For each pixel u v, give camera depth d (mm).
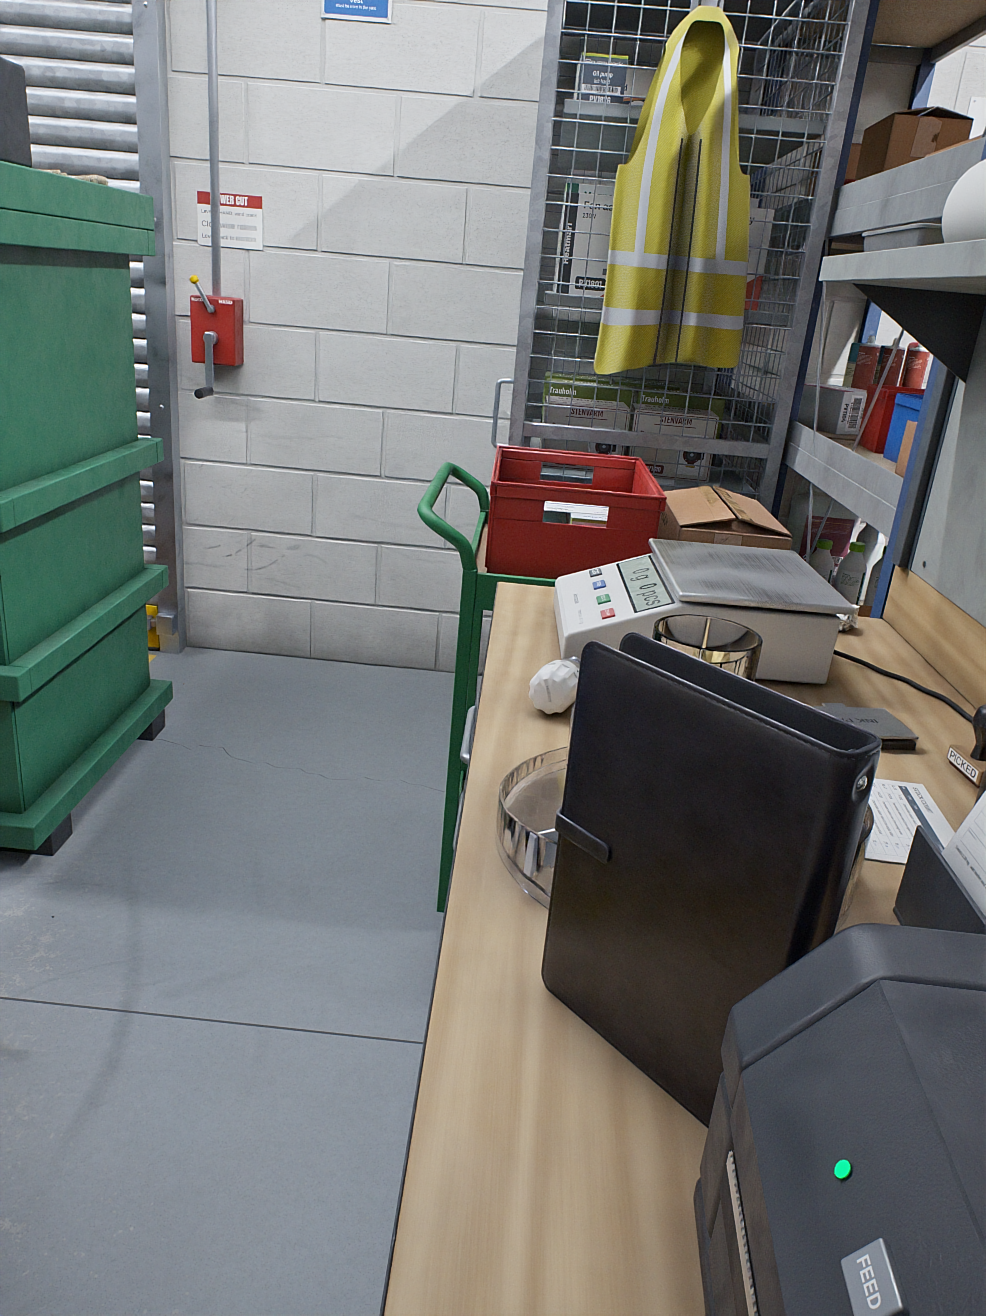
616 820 520
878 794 874
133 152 2825
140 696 2748
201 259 2966
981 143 1289
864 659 1222
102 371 2309
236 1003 1810
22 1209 1389
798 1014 383
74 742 2355
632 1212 457
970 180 871
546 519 1821
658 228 1846
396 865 2276
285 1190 1452
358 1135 1556
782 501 3131
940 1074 320
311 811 2471
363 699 3145
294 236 2927
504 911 668
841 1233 299
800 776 423
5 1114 1537
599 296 2080
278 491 3215
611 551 1662
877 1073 332
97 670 2447
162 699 2798
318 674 3307
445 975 601
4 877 2109
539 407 3068
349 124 2809
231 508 3245
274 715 2978
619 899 529
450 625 3351
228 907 2076
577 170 2818
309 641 3403
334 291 2977
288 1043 1727
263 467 3193
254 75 2777
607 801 523
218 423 3144
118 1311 1266
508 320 2979
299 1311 1286
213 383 2966
